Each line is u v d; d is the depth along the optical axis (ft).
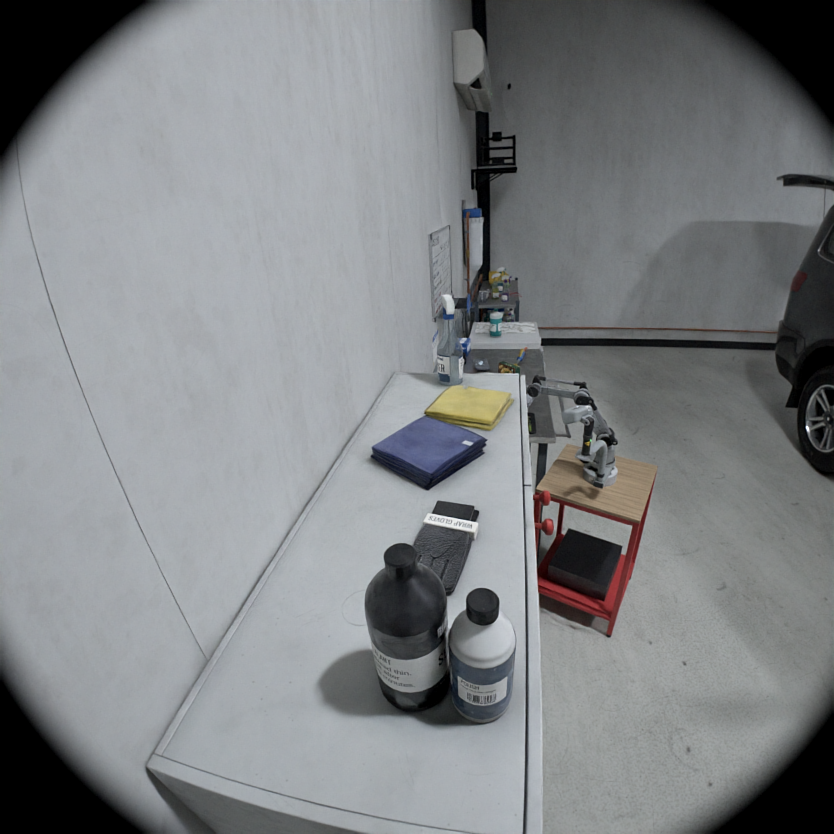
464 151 11.819
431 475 2.880
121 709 1.380
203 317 1.852
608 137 15.051
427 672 1.520
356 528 2.624
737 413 12.539
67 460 1.230
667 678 5.743
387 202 4.563
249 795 1.353
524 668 1.768
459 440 3.214
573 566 6.758
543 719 5.435
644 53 13.518
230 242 2.008
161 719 1.575
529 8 13.530
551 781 4.733
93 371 1.313
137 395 1.509
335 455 3.391
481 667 1.404
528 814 1.287
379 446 3.222
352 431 3.750
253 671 1.806
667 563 7.673
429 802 1.335
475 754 1.472
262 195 2.248
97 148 1.239
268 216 2.323
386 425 3.801
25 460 1.090
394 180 4.819
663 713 5.305
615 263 17.031
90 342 1.295
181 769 1.419
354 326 3.726
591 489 6.013
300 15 2.441
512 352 9.523
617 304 17.734
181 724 1.581
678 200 15.541
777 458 10.298
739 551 7.727
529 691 1.688
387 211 4.576
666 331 17.840
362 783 1.398
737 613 6.539
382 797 1.354
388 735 1.552
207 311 1.877
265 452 2.395
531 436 6.222
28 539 1.092
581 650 6.306
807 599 6.538
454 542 2.379
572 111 14.880
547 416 6.742
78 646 1.234
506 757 1.454
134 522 1.500
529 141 15.614
